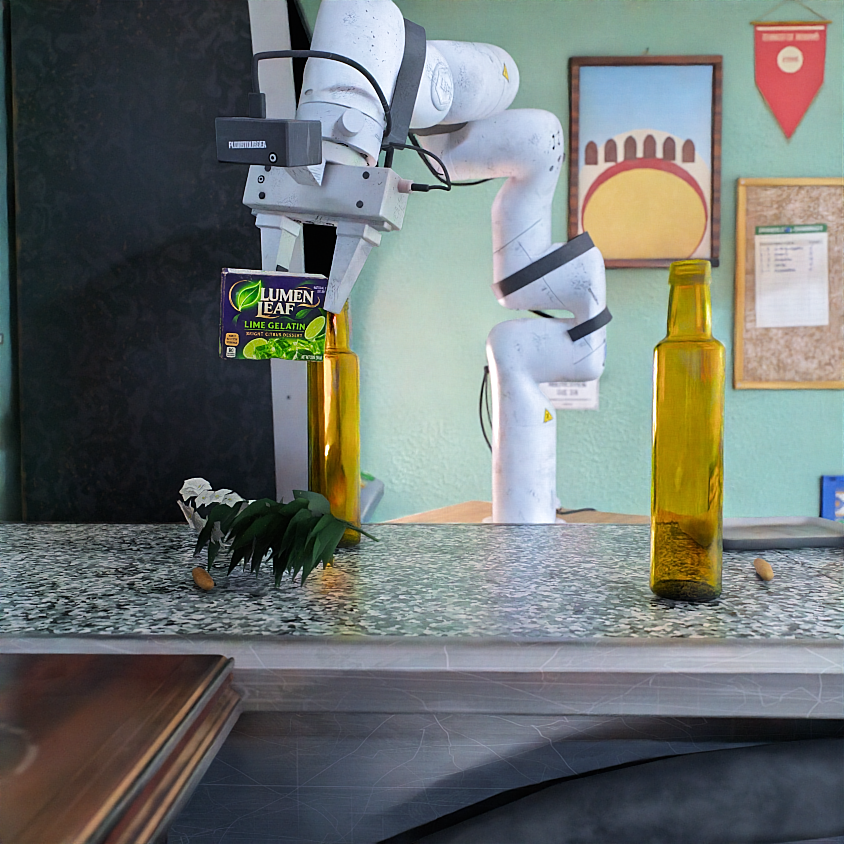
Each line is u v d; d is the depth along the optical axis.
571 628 0.503
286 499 1.254
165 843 0.472
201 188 1.236
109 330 1.250
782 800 0.504
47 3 1.230
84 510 1.264
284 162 0.581
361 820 0.577
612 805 0.515
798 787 0.506
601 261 1.123
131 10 1.227
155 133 1.234
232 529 0.592
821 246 1.911
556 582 0.621
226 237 1.239
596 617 0.527
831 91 1.905
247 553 0.601
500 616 0.529
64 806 0.300
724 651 0.469
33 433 1.261
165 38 1.228
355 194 0.652
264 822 0.579
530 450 1.162
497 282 1.149
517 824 0.523
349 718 0.574
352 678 0.471
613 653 0.470
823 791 0.505
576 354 1.138
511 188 1.103
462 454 1.966
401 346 1.958
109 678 0.432
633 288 1.938
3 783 0.318
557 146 1.055
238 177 1.234
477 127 1.049
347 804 0.577
